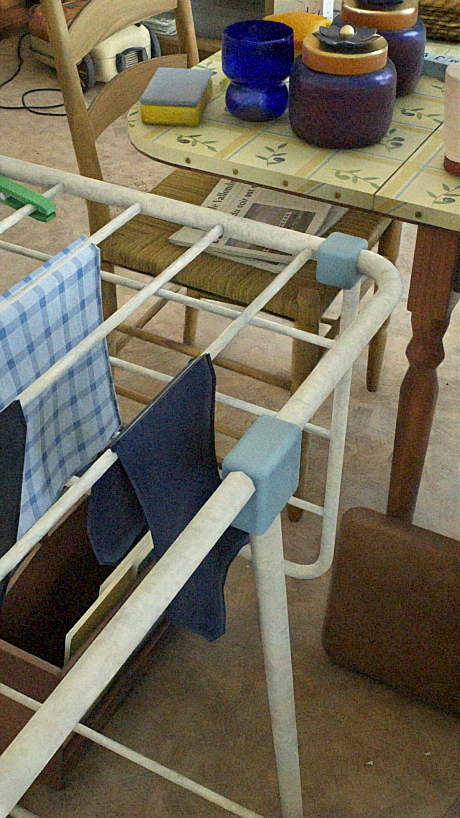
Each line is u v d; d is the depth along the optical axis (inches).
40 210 24.27
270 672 22.23
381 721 55.05
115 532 19.46
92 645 13.73
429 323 44.38
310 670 57.73
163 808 50.97
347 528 53.13
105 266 62.96
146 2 63.25
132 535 20.49
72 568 51.37
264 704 55.90
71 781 52.14
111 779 52.24
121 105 63.07
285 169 42.51
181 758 53.23
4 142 116.01
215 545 22.36
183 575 14.90
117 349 69.19
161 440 18.16
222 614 23.14
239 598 61.97
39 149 114.48
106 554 19.66
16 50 140.98
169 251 60.95
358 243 22.33
